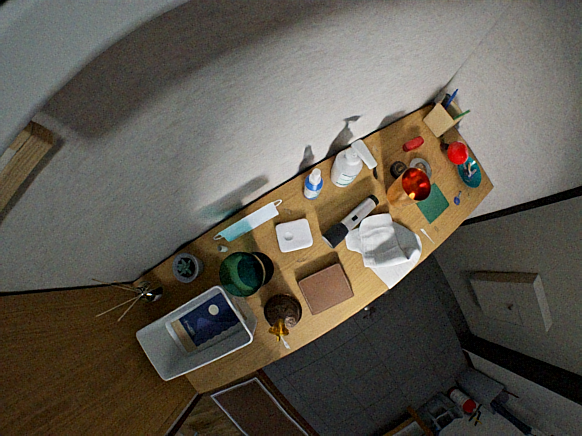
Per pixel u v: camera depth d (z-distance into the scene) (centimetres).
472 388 96.4
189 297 49.5
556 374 47.1
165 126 18.5
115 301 39.6
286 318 42.4
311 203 53.9
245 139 29.5
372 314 129.4
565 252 41.5
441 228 53.0
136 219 28.8
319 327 48.5
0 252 11.4
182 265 44.5
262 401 116.8
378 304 130.6
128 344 35.5
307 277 49.0
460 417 90.0
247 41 15.1
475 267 97.6
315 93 28.2
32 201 11.9
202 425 110.8
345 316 49.0
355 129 50.0
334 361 123.6
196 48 13.0
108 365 26.9
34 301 19.1
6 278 13.9
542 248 51.5
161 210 31.8
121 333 35.6
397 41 24.0
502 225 69.3
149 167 21.9
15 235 12.1
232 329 47.6
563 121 24.9
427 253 51.7
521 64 27.4
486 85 39.9
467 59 40.1
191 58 13.6
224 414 113.6
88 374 21.6
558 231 42.8
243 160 34.6
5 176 7.4
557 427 40.2
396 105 49.0
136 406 25.8
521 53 25.8
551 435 36.2
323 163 55.9
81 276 29.3
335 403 117.0
